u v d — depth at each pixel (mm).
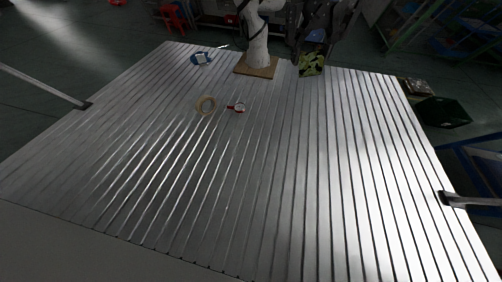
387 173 489
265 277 335
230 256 355
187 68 803
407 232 395
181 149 517
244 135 560
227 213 407
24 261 237
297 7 200
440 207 436
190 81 739
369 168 498
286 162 504
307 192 446
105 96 658
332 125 602
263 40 662
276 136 562
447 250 375
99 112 603
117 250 322
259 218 403
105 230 380
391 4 2757
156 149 514
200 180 461
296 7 195
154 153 505
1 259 230
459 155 1251
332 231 391
